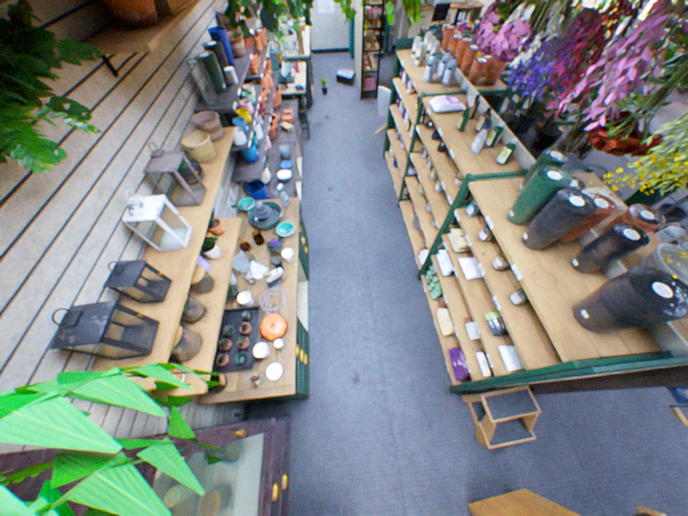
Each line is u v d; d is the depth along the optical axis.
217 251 1.478
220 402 1.592
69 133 0.878
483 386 1.635
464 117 1.833
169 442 0.135
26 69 0.672
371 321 2.593
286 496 1.738
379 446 2.014
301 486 1.887
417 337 2.493
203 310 1.301
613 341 1.034
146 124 1.243
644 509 1.284
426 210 2.708
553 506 1.482
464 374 2.041
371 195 3.649
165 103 1.405
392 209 3.484
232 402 1.723
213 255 1.470
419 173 2.540
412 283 2.832
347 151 4.266
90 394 0.121
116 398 0.128
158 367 0.167
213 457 0.180
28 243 0.728
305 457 1.983
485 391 2.219
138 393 0.138
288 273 1.929
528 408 1.775
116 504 0.095
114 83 1.076
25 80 0.669
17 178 0.716
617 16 0.608
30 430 0.098
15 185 0.710
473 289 1.805
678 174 0.531
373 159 4.129
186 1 1.214
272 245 1.985
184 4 1.203
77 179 0.884
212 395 1.471
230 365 1.559
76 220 0.868
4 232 0.678
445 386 2.246
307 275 2.660
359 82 5.226
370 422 2.105
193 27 1.792
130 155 1.127
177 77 1.542
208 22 2.043
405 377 2.293
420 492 1.857
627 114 0.669
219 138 1.658
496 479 1.890
